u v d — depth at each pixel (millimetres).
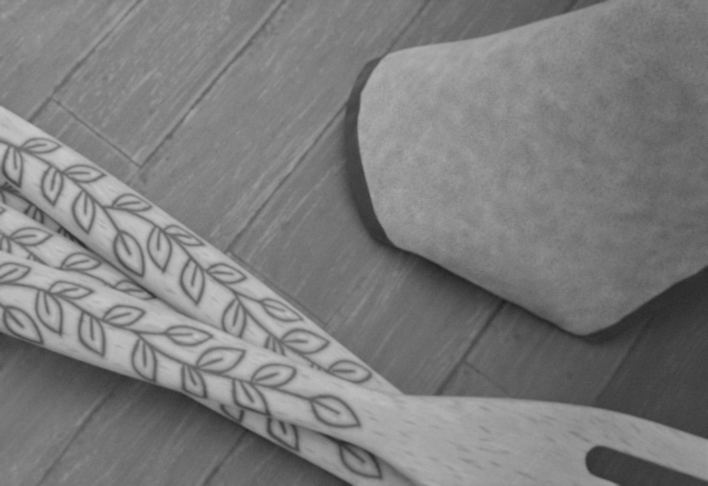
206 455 393
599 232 367
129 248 380
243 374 362
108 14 447
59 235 392
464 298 412
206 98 436
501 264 386
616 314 392
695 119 327
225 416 398
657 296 388
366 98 417
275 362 364
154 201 423
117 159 428
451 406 360
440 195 389
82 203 383
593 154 348
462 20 448
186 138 431
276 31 446
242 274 381
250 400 362
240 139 431
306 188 425
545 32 351
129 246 380
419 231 398
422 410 360
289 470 392
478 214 381
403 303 412
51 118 433
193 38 444
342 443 375
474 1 451
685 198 352
